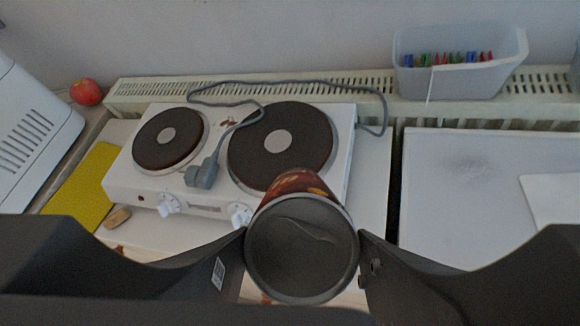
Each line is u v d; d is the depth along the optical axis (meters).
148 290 0.060
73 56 0.762
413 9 0.462
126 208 0.566
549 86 0.475
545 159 0.437
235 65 0.655
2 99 0.570
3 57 0.572
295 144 0.465
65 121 0.684
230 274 0.116
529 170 0.434
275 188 0.162
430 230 0.421
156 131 0.565
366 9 0.479
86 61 0.767
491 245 0.392
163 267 0.071
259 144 0.483
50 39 0.725
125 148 0.585
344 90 0.541
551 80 0.447
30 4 0.641
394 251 0.100
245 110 0.561
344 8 0.486
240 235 0.129
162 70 0.727
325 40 0.547
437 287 0.067
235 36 0.587
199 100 0.601
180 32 0.611
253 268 0.135
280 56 0.604
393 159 0.648
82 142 0.721
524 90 0.483
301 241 0.133
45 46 0.753
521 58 0.382
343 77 0.560
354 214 0.460
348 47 0.548
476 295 0.053
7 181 0.586
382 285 0.105
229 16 0.551
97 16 0.626
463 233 0.409
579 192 0.399
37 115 0.637
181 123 0.560
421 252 0.408
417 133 0.516
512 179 0.433
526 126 0.477
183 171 0.469
